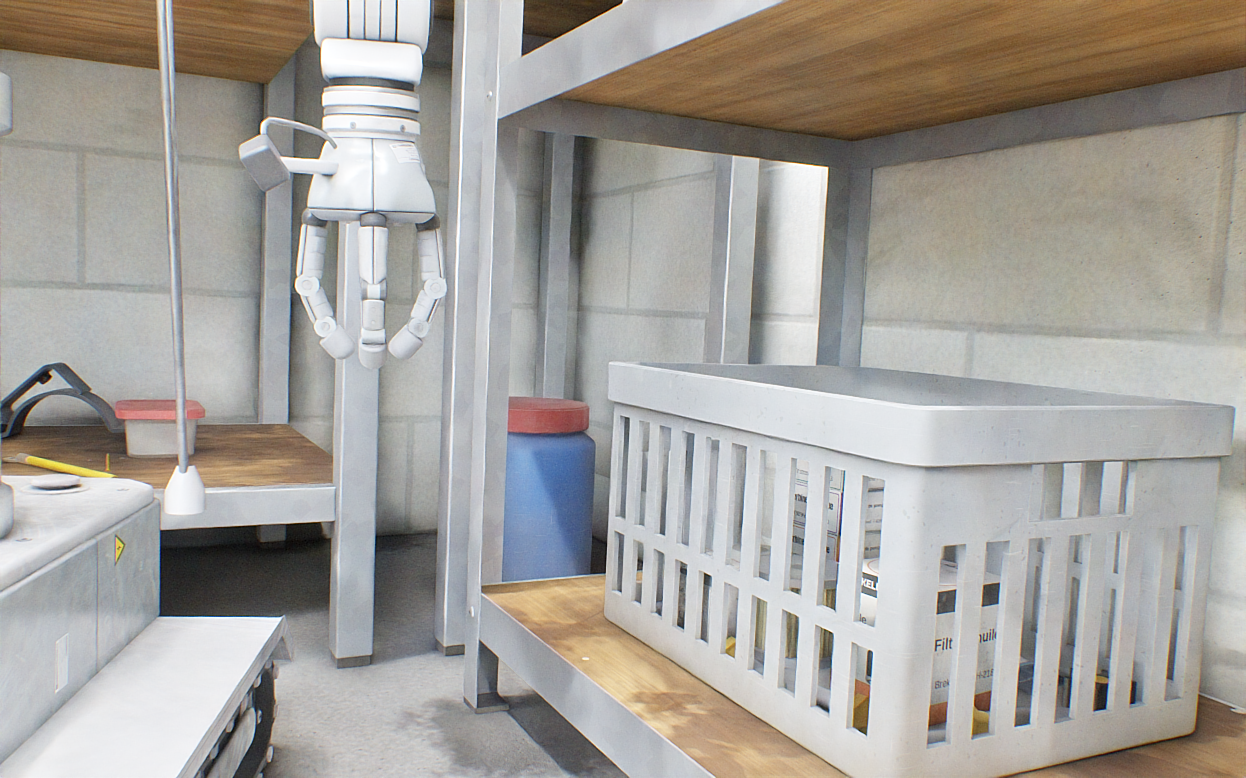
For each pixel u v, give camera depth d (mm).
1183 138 832
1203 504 708
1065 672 825
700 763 647
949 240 1060
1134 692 746
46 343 1504
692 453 970
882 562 608
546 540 1387
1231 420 704
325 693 1046
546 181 1800
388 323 1726
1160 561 694
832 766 651
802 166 1280
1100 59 780
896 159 1124
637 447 882
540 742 952
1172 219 840
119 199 1529
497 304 1016
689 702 748
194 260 1582
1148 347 859
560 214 1792
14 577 591
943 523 600
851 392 1048
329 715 991
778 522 700
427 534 1779
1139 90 863
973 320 1030
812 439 658
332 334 663
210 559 1548
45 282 1496
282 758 895
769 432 700
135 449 1290
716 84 925
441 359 1773
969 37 737
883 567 607
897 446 589
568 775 887
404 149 638
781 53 806
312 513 1101
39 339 1499
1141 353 865
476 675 1006
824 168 1242
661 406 833
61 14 1209
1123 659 685
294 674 1094
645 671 808
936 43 757
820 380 1029
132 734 620
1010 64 807
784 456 694
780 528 698
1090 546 660
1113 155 889
